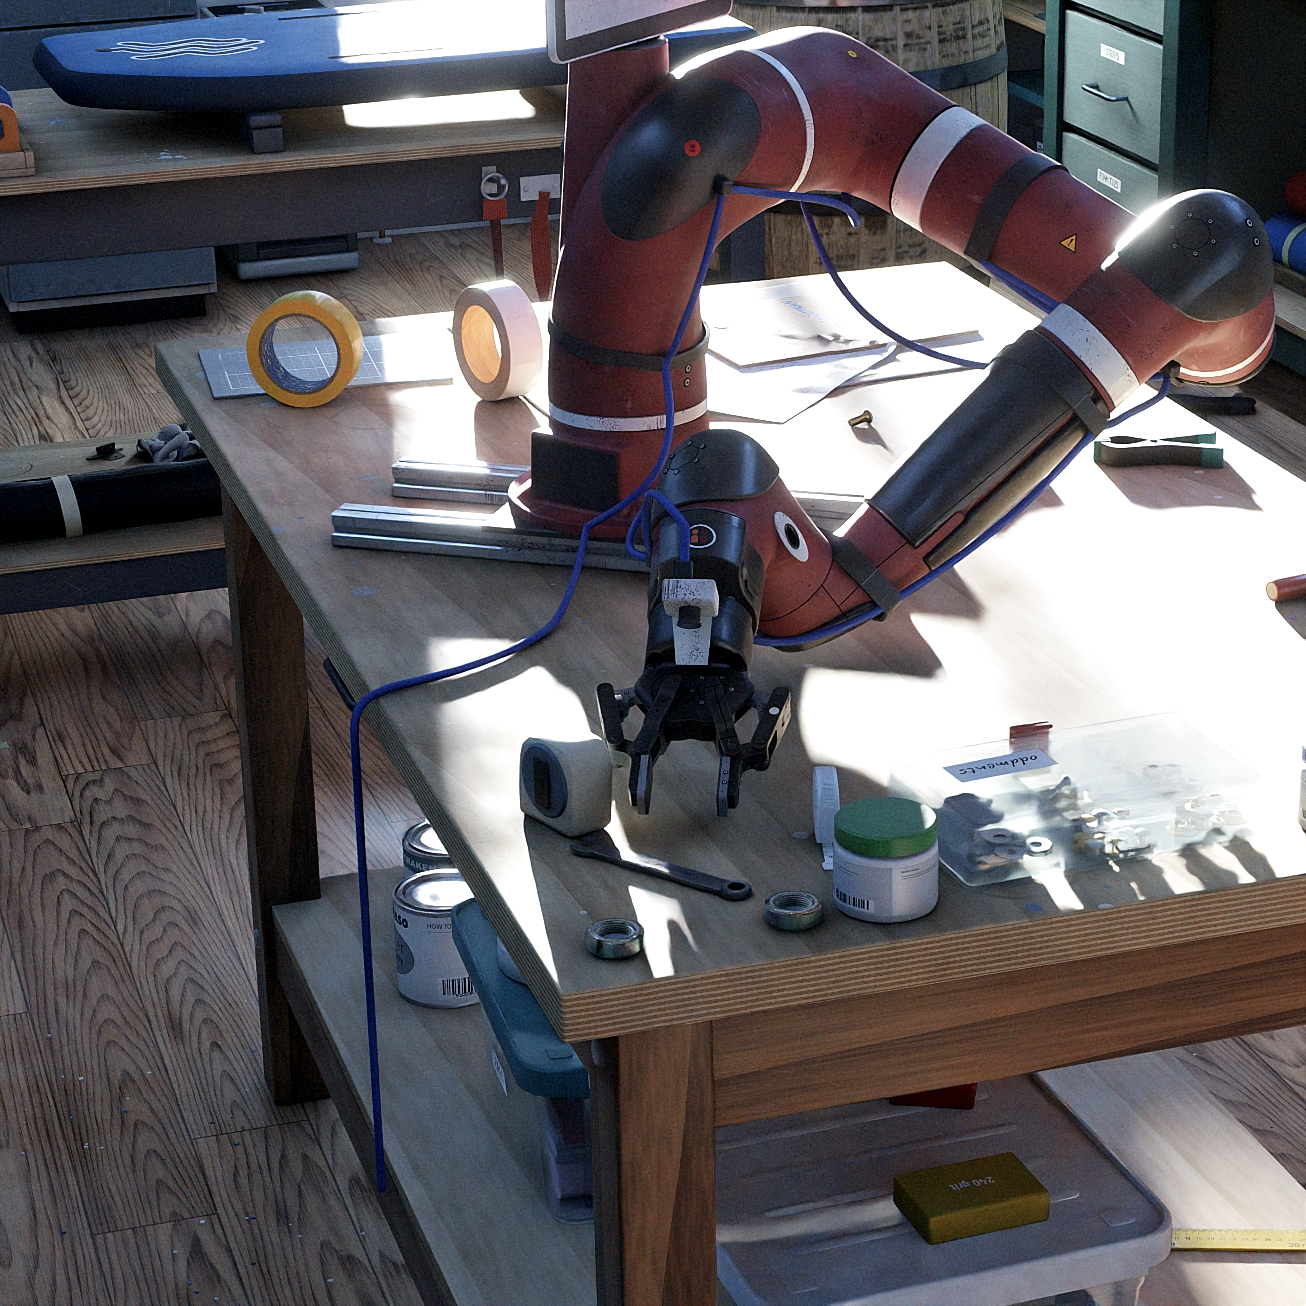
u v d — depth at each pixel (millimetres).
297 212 4611
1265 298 2523
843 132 2690
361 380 3273
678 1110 2134
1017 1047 2212
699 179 2592
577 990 2014
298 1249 3366
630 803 2280
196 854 4292
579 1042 2247
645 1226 2157
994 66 6319
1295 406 6057
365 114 4809
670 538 2296
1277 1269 2830
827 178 2718
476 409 3180
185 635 5059
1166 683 2468
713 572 2291
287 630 3458
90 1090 3695
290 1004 3520
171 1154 3556
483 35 4797
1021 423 2445
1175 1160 3007
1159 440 2974
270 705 3481
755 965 2044
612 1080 2120
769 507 2373
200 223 4575
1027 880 2147
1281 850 2182
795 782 2308
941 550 2459
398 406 3195
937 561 2465
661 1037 2112
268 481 2982
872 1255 2397
